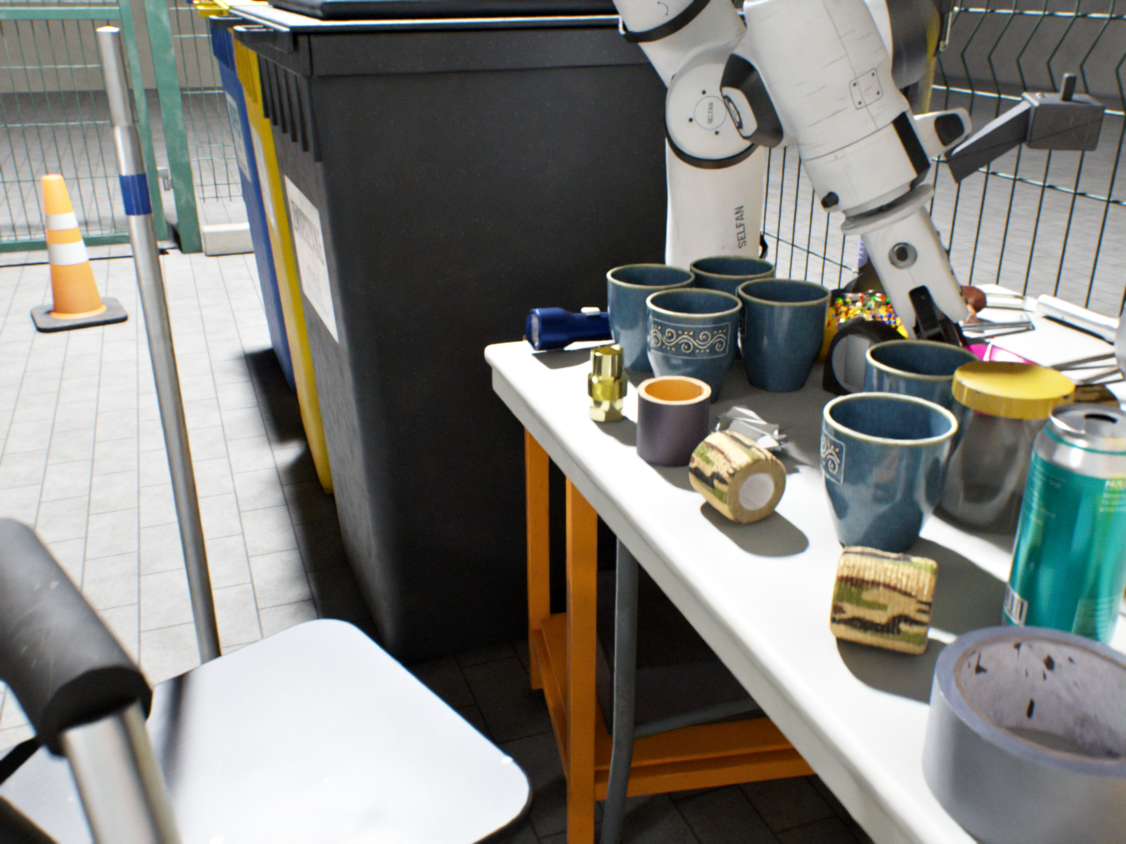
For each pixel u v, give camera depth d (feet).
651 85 4.917
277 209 6.822
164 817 0.991
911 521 2.116
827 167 2.693
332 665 3.400
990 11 4.518
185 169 13.780
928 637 1.922
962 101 28.833
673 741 4.558
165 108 13.440
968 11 4.638
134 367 10.218
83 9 12.755
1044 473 1.722
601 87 4.829
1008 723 1.696
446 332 5.048
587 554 3.950
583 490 2.725
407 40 4.377
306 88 4.490
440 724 3.134
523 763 5.148
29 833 1.845
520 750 5.233
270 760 3.000
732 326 2.814
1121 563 1.729
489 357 3.355
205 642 4.115
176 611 6.373
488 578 5.757
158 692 3.283
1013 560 1.834
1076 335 3.456
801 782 5.027
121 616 6.330
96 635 1.026
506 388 3.274
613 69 4.815
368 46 4.328
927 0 2.868
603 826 3.896
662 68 4.054
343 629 3.582
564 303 5.223
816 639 1.917
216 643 4.145
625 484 2.487
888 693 1.776
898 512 2.092
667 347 2.822
